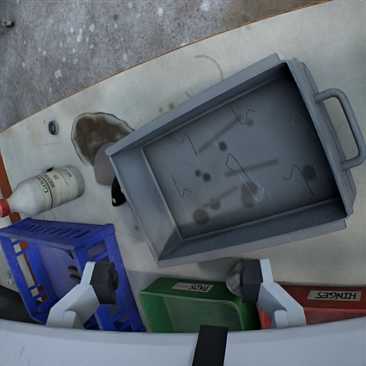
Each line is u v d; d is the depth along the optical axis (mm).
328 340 115
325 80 366
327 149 319
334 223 336
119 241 653
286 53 381
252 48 402
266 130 424
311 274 449
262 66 330
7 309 1028
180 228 551
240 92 419
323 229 345
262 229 427
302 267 454
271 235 387
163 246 521
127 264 662
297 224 382
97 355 115
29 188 558
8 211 531
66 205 721
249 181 458
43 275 859
